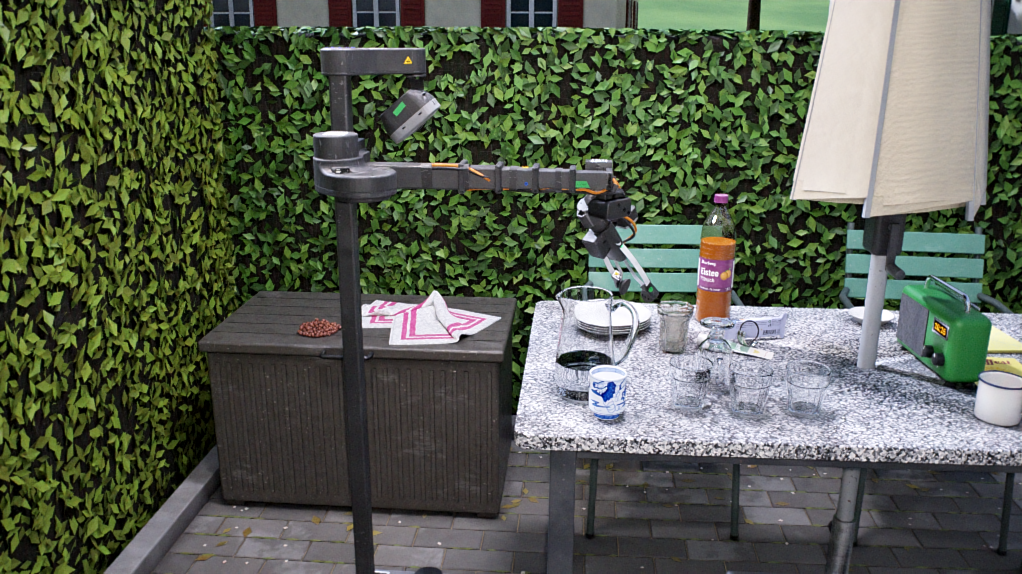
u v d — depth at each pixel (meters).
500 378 2.537
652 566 2.400
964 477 2.881
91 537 2.250
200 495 2.663
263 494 2.659
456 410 2.524
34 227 1.962
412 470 2.592
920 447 1.498
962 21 1.531
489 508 2.614
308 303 2.862
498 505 2.617
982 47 1.559
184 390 2.785
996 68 2.760
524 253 3.070
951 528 2.581
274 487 2.649
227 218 3.113
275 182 3.048
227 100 2.990
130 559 2.301
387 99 2.949
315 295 2.948
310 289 3.169
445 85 2.907
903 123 1.570
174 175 2.689
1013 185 2.865
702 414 1.627
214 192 2.969
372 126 2.973
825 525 2.603
